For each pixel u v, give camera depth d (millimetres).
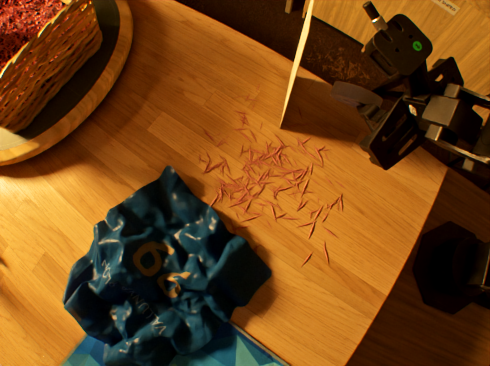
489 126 207
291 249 423
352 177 455
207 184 442
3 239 403
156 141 457
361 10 1359
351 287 411
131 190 435
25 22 409
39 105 414
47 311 379
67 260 402
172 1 539
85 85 435
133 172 442
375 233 433
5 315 371
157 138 458
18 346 360
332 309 402
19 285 386
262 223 431
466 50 1149
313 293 407
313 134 471
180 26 520
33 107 398
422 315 575
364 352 553
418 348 555
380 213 442
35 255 400
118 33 465
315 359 382
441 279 559
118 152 450
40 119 417
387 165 306
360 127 479
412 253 611
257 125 471
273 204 437
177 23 522
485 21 973
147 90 481
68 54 397
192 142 459
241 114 475
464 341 559
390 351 553
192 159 452
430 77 279
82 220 419
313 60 1580
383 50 228
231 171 449
